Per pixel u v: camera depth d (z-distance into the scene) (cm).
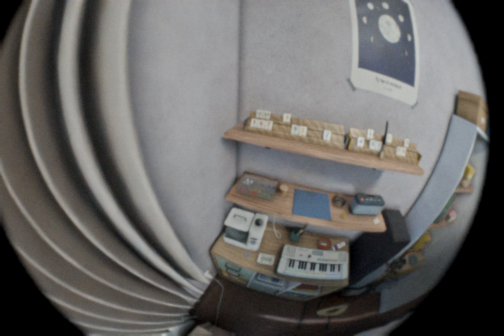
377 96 42.2
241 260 64.3
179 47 32.9
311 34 47.6
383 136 36.4
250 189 71.6
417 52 21.5
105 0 6.5
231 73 61.8
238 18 56.2
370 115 46.4
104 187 8.8
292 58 55.4
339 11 37.0
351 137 40.2
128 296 9.1
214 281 90.0
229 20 50.2
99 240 7.3
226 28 49.9
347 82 47.7
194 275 32.2
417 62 23.5
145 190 14.3
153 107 30.6
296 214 54.4
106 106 11.0
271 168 78.4
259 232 62.8
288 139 49.3
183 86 38.2
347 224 43.4
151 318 9.2
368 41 36.0
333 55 46.7
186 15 30.8
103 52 8.8
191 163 47.9
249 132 55.0
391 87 36.9
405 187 40.6
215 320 48.1
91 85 10.8
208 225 66.5
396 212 41.4
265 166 79.7
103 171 15.6
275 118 54.7
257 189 71.6
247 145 80.5
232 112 70.0
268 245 73.9
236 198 65.4
